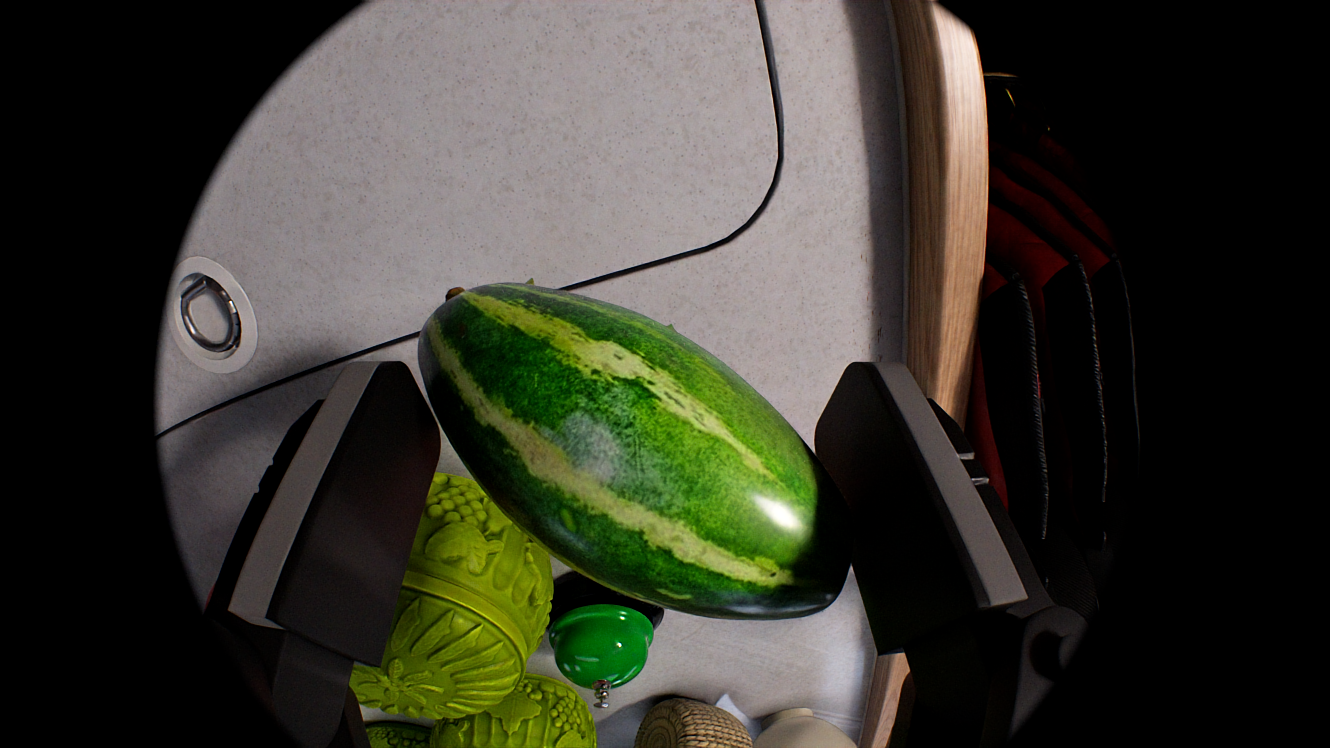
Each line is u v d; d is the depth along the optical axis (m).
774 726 0.341
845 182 0.147
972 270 0.146
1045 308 0.163
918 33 0.111
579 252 0.153
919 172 0.139
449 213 0.142
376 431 0.053
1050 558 0.164
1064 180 0.217
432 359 0.062
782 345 0.178
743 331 0.173
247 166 0.124
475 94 0.125
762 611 0.053
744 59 0.126
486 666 0.154
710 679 0.313
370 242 0.144
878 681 0.326
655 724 0.301
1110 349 0.171
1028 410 0.156
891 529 0.053
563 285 0.158
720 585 0.050
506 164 0.136
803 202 0.150
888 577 0.053
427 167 0.134
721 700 0.334
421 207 0.140
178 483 0.188
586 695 0.312
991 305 0.151
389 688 0.153
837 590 0.054
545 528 0.054
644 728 0.306
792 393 0.190
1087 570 0.150
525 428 0.052
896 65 0.126
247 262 0.141
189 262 0.136
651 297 0.163
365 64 0.116
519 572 0.172
